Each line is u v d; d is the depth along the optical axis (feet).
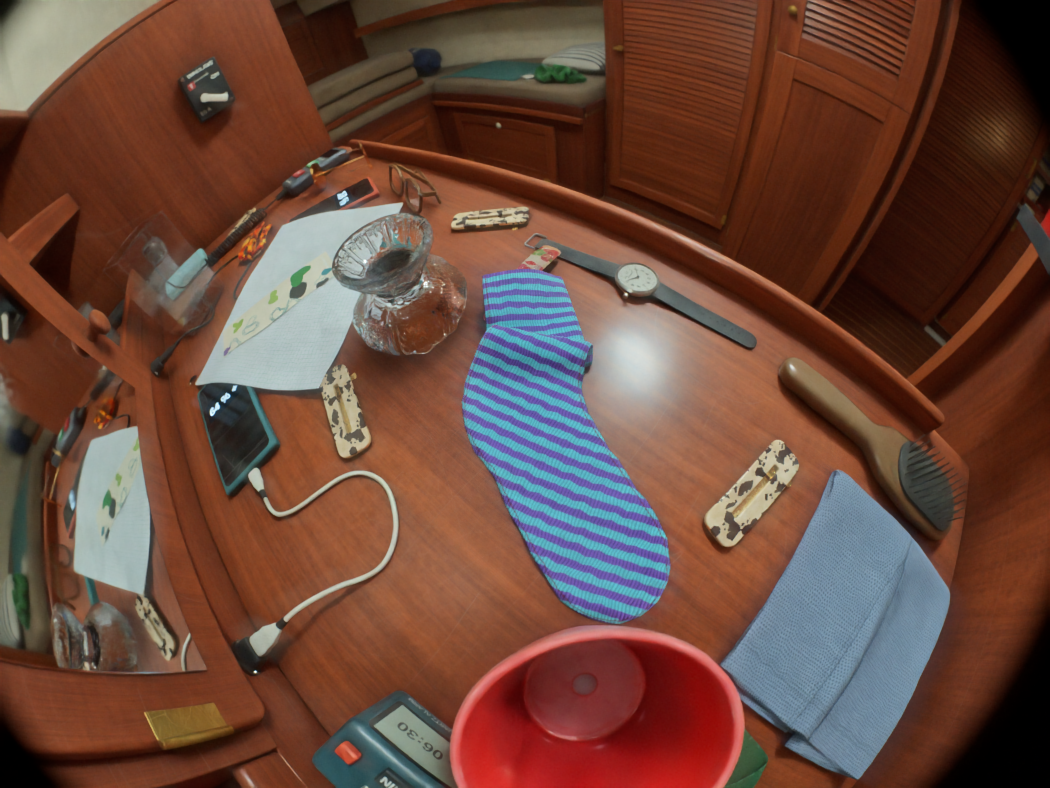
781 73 1.835
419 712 0.459
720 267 0.865
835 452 0.599
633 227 1.007
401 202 1.404
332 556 0.697
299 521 0.751
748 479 0.612
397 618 0.610
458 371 0.902
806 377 0.657
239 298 1.271
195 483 0.850
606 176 5.088
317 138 1.917
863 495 0.487
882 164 1.606
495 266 1.081
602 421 0.770
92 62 0.513
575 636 0.317
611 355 0.852
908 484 0.438
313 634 0.599
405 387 0.903
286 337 1.089
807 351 0.748
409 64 4.704
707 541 0.590
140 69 0.780
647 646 0.376
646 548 0.604
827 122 1.831
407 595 0.635
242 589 0.664
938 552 0.352
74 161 0.752
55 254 0.882
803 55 1.530
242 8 0.976
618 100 3.817
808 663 0.365
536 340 0.830
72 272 1.026
